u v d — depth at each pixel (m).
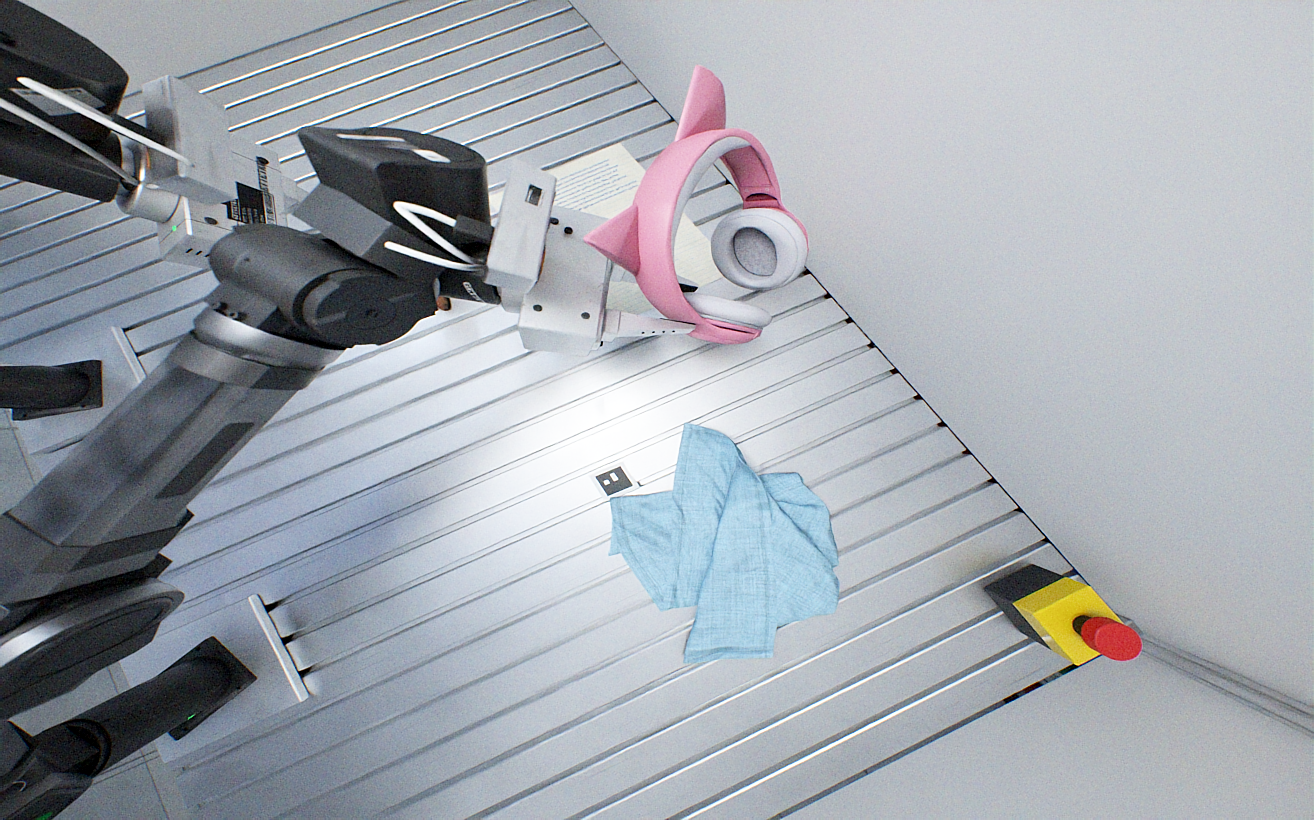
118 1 0.423
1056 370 0.264
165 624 0.383
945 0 0.189
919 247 0.294
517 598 0.383
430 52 0.503
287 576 0.389
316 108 0.490
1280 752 0.259
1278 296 0.160
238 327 0.162
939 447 0.404
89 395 0.411
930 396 0.400
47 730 0.275
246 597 0.386
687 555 0.384
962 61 0.199
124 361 0.423
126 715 0.297
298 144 0.481
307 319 0.168
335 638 0.378
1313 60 0.123
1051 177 0.198
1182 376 0.205
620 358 0.426
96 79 0.182
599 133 0.478
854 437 0.407
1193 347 0.194
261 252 0.163
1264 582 0.237
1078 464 0.298
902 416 0.410
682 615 0.378
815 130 0.306
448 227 0.198
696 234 0.451
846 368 0.420
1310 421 0.175
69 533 0.160
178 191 0.216
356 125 0.485
